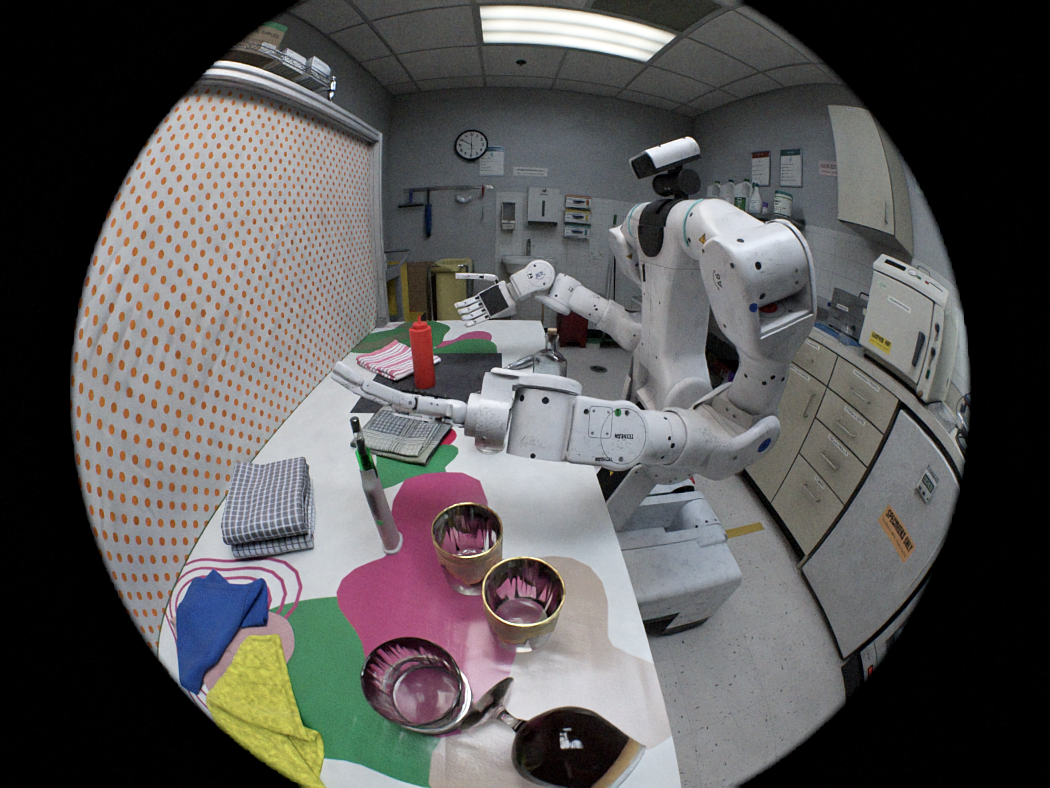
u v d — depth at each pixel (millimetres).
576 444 349
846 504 782
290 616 293
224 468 451
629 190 2734
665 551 786
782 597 884
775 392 400
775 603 871
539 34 1250
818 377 985
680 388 560
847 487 785
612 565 411
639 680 261
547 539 454
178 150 191
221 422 453
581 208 2790
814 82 648
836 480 850
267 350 604
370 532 442
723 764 337
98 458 136
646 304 616
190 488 350
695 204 395
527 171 2637
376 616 325
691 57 1167
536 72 1866
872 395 697
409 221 2804
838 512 808
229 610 248
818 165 1087
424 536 447
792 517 1070
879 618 384
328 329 900
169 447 311
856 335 963
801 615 779
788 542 1123
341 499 493
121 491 181
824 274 1321
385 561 401
